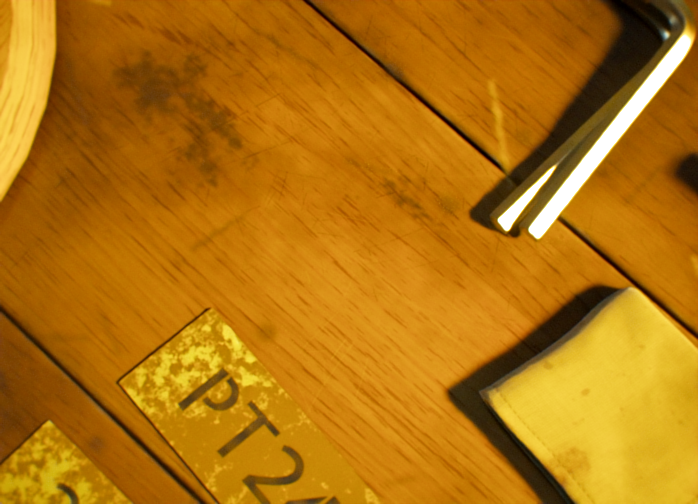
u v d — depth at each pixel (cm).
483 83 80.5
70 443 76.5
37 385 77.4
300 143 80.1
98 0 82.4
